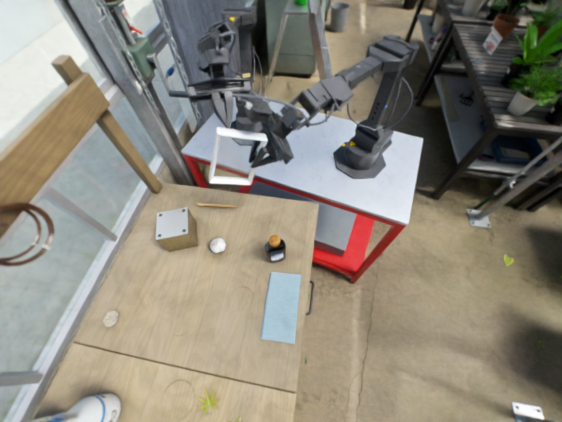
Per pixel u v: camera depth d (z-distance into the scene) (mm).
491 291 1509
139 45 943
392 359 1339
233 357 669
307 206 915
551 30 1247
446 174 1992
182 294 760
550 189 1579
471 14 1911
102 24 834
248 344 685
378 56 605
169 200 944
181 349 682
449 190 1910
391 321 1438
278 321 711
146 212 919
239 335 697
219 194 953
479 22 1884
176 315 729
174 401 621
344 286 1550
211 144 1089
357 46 3082
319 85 534
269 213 904
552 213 1783
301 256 815
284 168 1007
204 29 1395
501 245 1664
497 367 1303
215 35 582
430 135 2228
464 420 1193
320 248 1512
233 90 600
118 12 857
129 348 685
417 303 1486
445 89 2048
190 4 1244
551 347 1342
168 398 624
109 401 585
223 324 713
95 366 664
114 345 690
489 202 1845
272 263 805
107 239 1180
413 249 1666
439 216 1793
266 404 614
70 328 1007
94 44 931
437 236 1711
